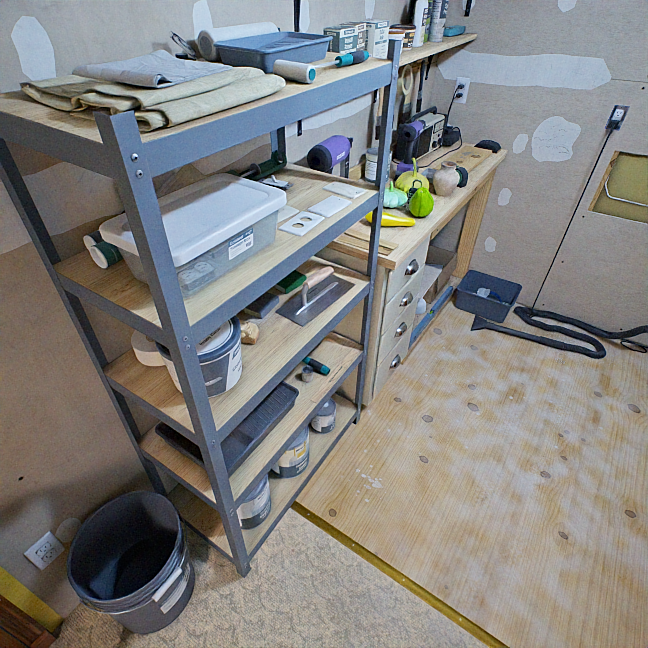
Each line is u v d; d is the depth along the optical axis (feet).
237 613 4.575
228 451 4.293
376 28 4.624
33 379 3.233
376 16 5.247
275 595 4.703
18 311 2.957
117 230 2.597
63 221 2.981
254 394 3.489
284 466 5.208
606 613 4.634
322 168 4.694
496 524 5.319
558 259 7.821
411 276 5.613
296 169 4.453
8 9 2.351
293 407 4.735
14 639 3.998
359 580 4.822
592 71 6.176
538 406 6.735
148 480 4.838
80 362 3.516
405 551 5.061
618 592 4.787
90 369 3.623
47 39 2.538
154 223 2.031
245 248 2.976
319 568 4.910
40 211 2.835
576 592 4.775
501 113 7.074
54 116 2.111
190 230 2.651
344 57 3.121
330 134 5.338
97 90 2.094
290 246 3.249
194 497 5.197
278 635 4.433
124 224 2.698
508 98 6.909
